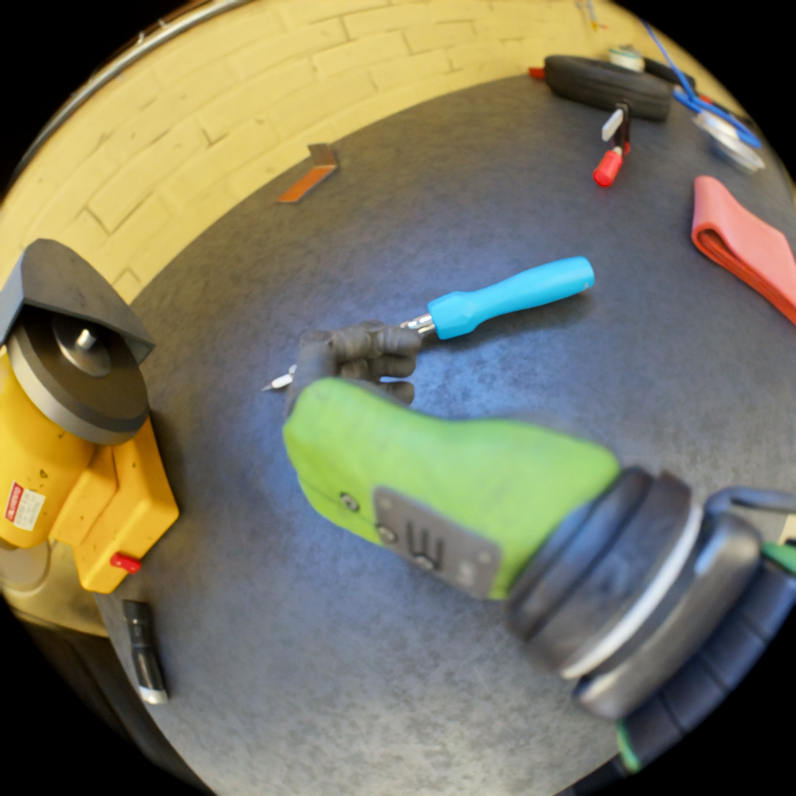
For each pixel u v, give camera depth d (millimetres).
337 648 162
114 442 156
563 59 363
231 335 298
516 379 211
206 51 238
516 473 78
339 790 103
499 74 555
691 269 212
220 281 350
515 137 360
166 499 216
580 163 307
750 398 155
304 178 414
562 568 63
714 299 194
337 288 288
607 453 77
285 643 168
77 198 263
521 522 75
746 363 165
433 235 291
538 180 302
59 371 117
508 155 338
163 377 304
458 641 151
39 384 99
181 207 408
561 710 114
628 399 186
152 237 404
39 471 121
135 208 352
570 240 253
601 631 50
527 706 121
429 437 93
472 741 116
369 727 132
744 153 252
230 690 154
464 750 114
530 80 515
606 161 270
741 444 146
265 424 243
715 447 153
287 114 411
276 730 135
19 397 110
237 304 318
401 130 438
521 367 214
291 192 401
